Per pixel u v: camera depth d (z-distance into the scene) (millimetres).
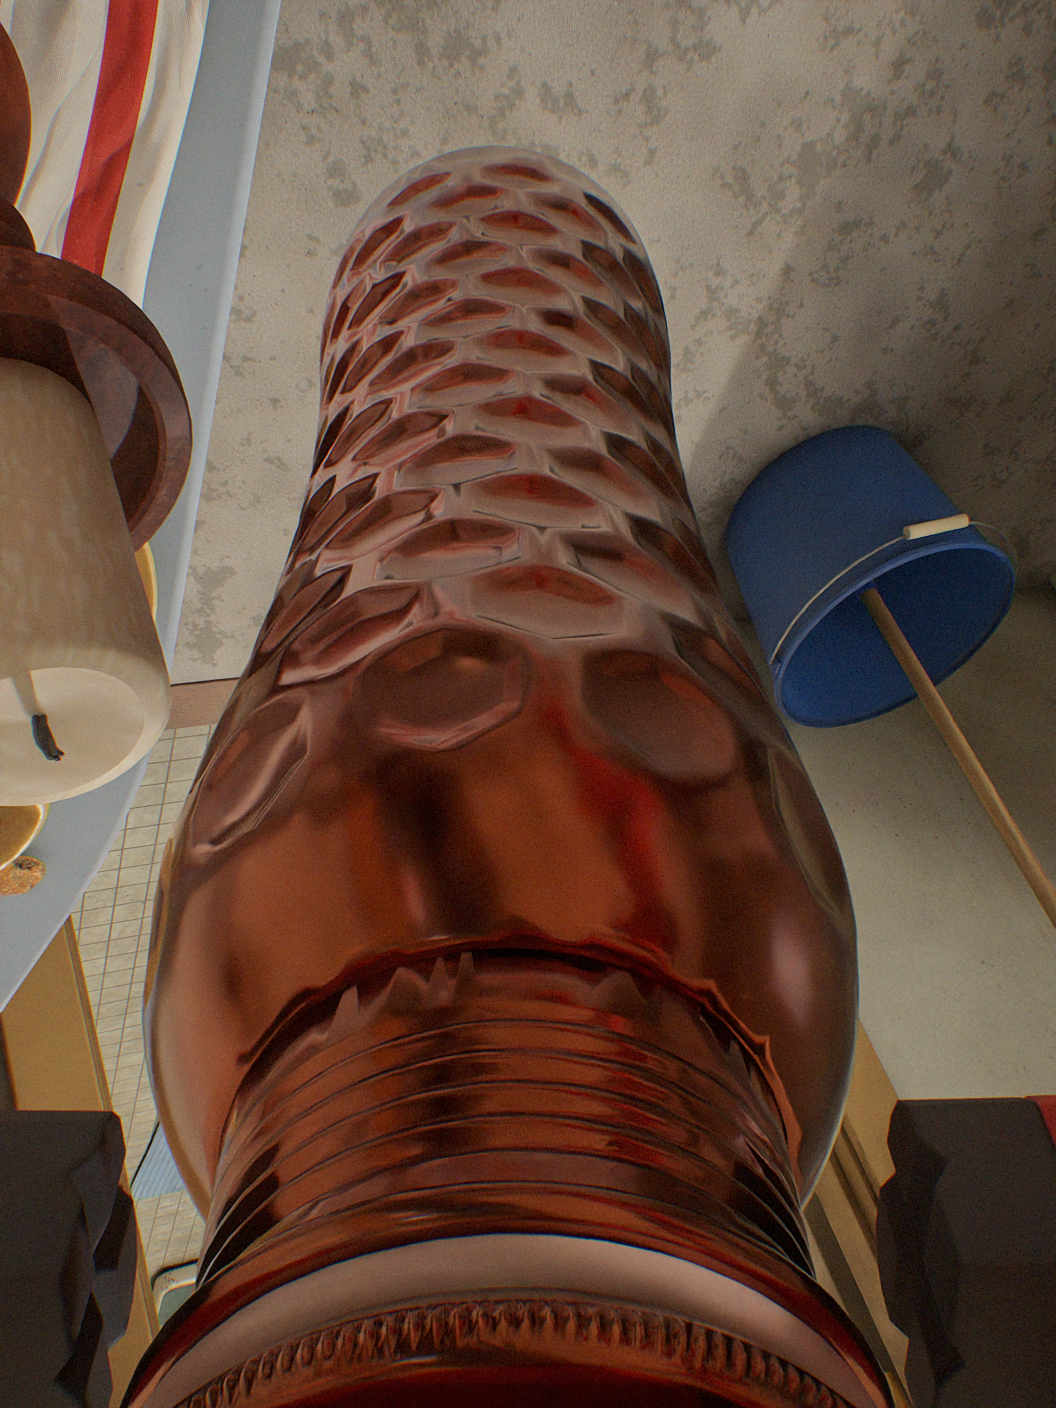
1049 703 2579
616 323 266
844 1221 1969
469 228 281
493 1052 112
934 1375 106
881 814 2314
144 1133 3126
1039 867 1968
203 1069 131
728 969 127
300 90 1482
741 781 137
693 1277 95
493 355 231
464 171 308
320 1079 116
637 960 123
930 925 2210
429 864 125
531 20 1515
